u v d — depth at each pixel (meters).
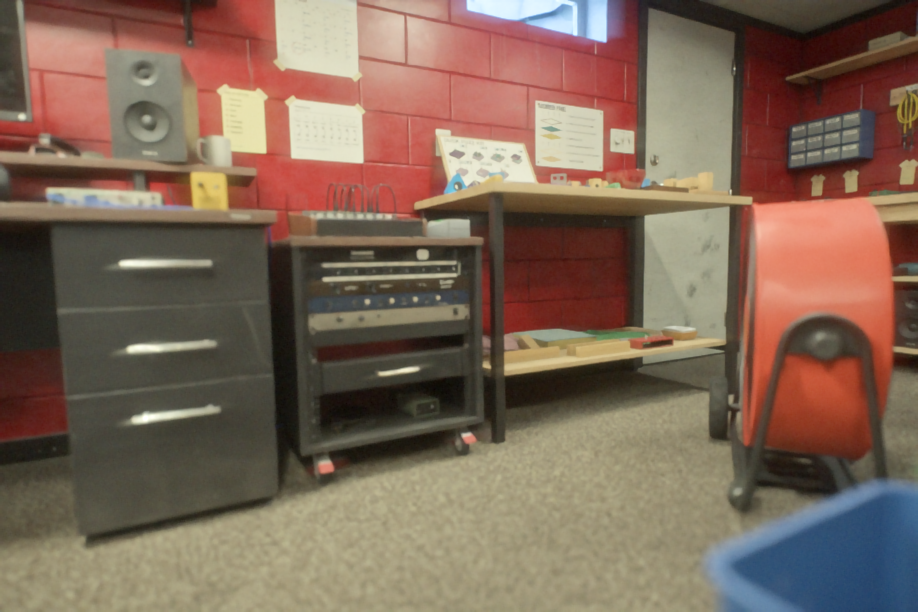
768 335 1.094
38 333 1.467
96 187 1.656
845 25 3.097
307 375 1.363
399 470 1.501
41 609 0.920
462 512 1.246
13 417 1.600
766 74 3.171
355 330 1.408
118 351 1.106
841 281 1.052
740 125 3.068
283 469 1.523
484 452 1.630
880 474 1.015
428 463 1.549
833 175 3.206
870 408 1.009
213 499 1.215
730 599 0.373
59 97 1.596
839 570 0.481
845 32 3.105
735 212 2.182
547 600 0.921
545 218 2.440
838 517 0.478
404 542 1.118
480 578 0.987
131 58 1.350
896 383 2.395
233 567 1.037
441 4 2.155
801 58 3.323
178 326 1.156
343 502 1.308
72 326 1.066
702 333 3.069
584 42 2.512
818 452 1.217
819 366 1.061
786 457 1.548
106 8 1.634
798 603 0.451
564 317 2.577
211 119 1.793
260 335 1.237
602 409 2.067
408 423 1.548
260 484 1.262
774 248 1.137
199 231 1.161
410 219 1.559
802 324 1.041
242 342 1.220
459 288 1.547
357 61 2.010
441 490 1.367
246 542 1.129
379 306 1.435
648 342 2.211
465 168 2.140
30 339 1.459
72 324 1.066
